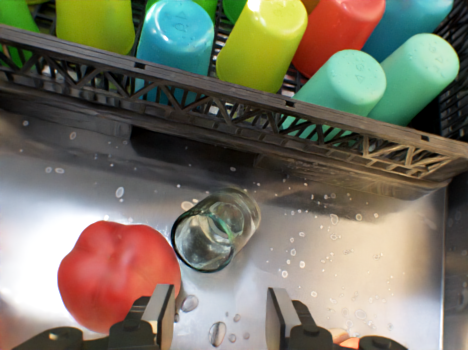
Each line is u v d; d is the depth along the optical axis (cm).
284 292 15.8
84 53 29.0
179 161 38.9
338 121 32.2
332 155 37.6
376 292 39.0
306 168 39.3
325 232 39.9
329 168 38.6
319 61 42.8
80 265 27.0
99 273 27.0
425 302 39.8
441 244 42.6
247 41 36.4
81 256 27.4
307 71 44.4
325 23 39.6
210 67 42.5
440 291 40.6
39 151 36.1
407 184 39.6
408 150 34.7
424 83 37.7
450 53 38.4
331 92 34.8
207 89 30.4
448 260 41.5
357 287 38.7
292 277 37.6
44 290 32.4
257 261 37.3
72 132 37.4
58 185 35.5
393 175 39.0
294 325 13.0
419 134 33.7
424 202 43.9
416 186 39.8
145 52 33.5
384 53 45.8
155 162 38.3
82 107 34.2
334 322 37.0
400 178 39.1
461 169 36.6
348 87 34.1
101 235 28.4
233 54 38.7
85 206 35.4
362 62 35.4
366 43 46.6
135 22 42.3
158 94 33.3
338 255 39.4
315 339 11.8
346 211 41.3
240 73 39.5
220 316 34.9
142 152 38.4
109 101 34.3
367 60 35.6
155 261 28.1
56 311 32.1
